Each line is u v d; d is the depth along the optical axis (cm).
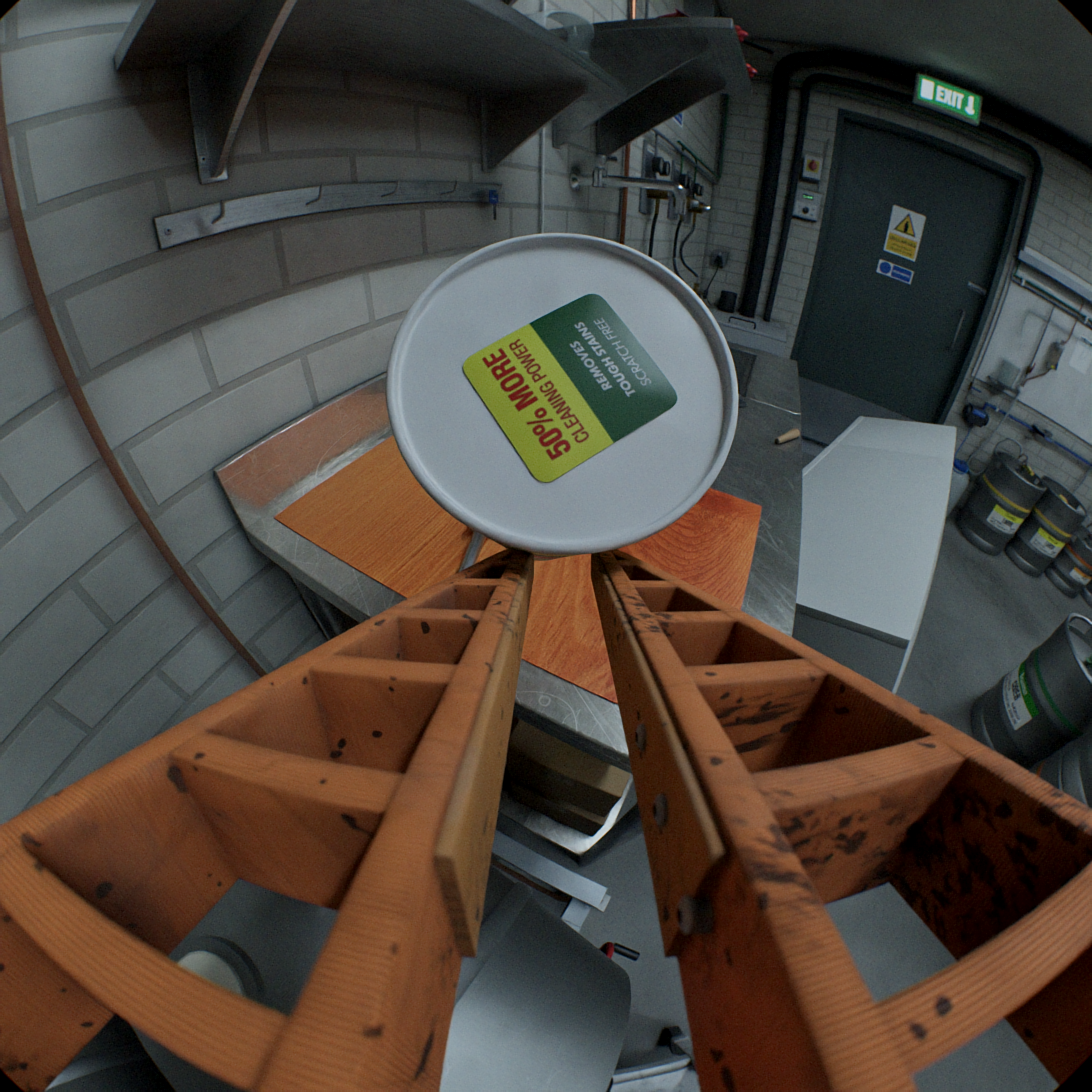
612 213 90.9
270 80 20.0
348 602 33.8
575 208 75.7
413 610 5.4
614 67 44.6
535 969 21.3
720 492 45.6
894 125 100.5
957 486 174.5
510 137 44.9
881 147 115.6
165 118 15.2
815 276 179.8
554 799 70.2
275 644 50.9
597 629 31.9
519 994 18.7
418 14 16.7
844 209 150.5
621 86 37.4
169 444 30.5
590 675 29.0
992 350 138.0
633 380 7.2
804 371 222.9
